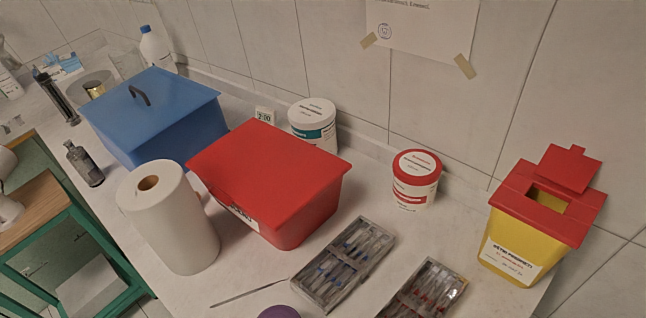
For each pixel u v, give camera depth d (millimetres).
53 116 1329
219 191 672
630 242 502
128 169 949
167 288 698
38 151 1390
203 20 980
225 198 657
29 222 1149
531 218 457
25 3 1488
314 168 663
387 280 632
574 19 384
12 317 1672
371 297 617
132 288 1654
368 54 652
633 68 376
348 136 847
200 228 649
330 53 722
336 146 842
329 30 678
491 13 443
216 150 750
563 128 472
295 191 633
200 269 701
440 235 672
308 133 772
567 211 454
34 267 1633
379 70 660
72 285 1595
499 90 509
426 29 526
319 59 759
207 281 693
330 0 623
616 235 511
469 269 617
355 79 724
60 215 1182
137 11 1260
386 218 719
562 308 695
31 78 1630
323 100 794
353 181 799
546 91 457
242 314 636
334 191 676
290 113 780
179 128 826
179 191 569
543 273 516
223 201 653
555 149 484
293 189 637
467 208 702
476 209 690
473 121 582
